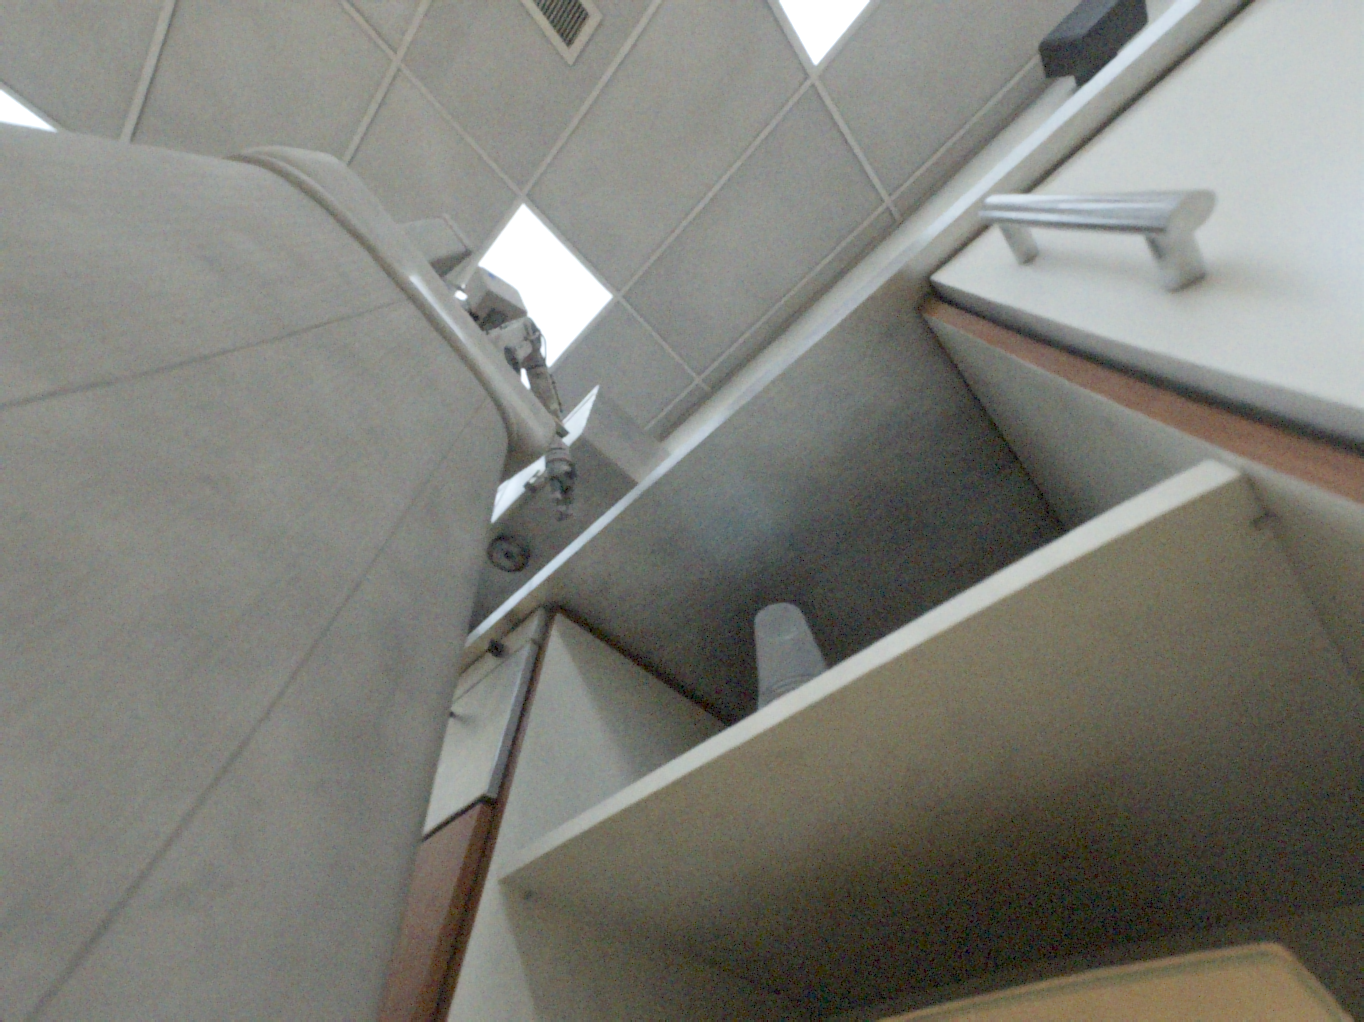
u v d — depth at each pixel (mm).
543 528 2236
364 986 257
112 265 317
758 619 874
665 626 880
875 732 395
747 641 902
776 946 616
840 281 2575
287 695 269
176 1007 196
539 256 2528
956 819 464
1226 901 534
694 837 479
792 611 865
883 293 596
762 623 879
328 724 282
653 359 2817
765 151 2319
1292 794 434
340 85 2199
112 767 207
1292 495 260
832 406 670
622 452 1694
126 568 240
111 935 190
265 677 264
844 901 553
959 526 775
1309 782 424
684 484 730
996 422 657
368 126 2266
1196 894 529
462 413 571
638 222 2460
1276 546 301
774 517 762
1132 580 315
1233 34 466
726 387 2826
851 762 416
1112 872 512
